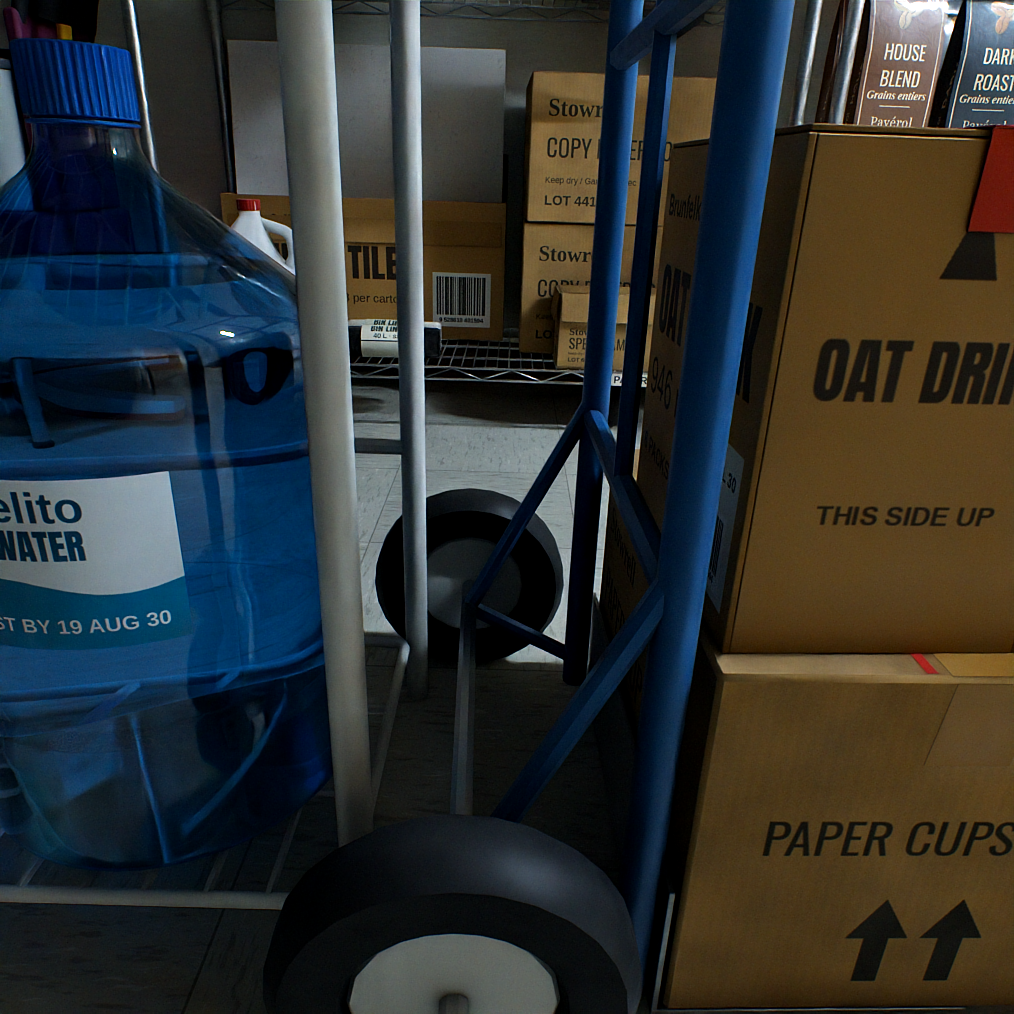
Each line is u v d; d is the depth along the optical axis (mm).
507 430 1633
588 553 738
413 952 385
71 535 406
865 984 493
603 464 574
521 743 735
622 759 608
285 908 397
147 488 409
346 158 1727
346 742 426
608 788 669
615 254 630
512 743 734
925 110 1411
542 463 1452
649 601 388
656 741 415
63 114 419
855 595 403
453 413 1736
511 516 773
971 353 353
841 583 399
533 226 1581
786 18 284
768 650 414
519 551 787
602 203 616
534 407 1802
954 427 368
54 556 409
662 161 458
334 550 379
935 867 453
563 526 1194
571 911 370
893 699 403
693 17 384
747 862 447
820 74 1746
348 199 1684
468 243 1715
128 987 506
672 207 523
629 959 391
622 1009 395
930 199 326
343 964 378
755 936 472
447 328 1793
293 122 305
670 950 482
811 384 356
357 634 404
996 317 347
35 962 519
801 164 320
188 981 511
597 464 703
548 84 1473
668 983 490
